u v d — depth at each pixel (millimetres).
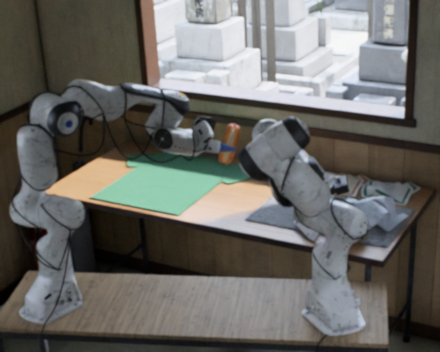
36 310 2761
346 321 2620
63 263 2766
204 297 2848
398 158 3390
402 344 3672
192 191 3441
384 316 2692
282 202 2745
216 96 3667
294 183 2347
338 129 3466
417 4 3072
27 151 2556
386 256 2897
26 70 3967
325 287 2641
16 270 4176
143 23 3690
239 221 3187
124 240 4326
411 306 3671
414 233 3433
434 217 3429
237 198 3371
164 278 2974
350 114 3399
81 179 3619
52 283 2770
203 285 2918
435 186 3366
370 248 2951
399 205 3247
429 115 3249
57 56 4007
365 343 2567
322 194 2424
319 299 2649
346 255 2614
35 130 2548
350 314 2620
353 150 3472
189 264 4185
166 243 4196
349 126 3436
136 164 3728
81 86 2568
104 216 4319
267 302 2801
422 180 3382
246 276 4043
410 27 3122
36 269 4307
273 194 2753
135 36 3743
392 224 3067
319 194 2412
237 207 3297
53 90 4114
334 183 2873
